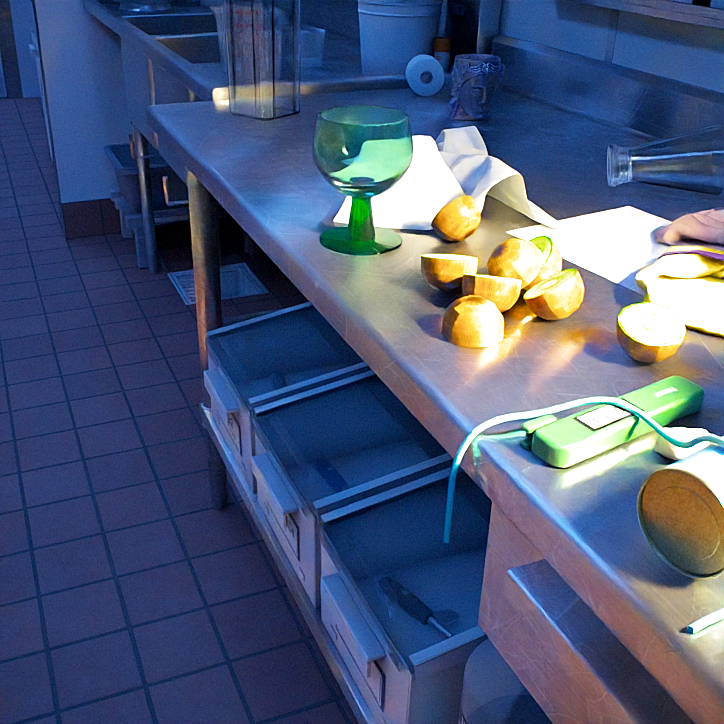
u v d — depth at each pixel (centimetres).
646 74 144.6
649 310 74.5
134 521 194.6
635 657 49.9
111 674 156.1
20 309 291.4
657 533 51.8
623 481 59.0
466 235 97.6
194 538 190.0
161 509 198.6
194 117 152.2
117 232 358.0
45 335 274.8
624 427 62.0
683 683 46.1
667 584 50.1
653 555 52.3
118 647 161.8
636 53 148.6
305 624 168.3
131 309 293.2
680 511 49.8
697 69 136.6
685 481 49.0
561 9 165.0
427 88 172.0
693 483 48.5
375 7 183.1
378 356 77.5
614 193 117.8
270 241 101.8
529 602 58.0
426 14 183.6
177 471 211.8
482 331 75.5
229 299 302.0
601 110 154.9
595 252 97.5
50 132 333.8
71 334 275.8
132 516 196.1
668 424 65.6
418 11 182.5
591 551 52.8
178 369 257.0
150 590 175.4
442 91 177.7
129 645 162.3
